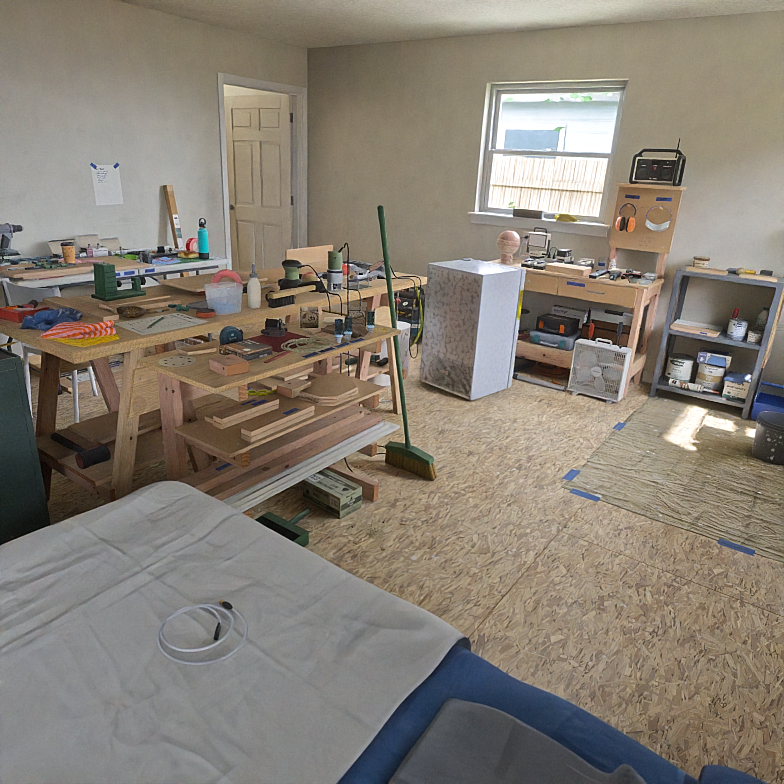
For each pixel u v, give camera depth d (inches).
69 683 38.37
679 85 158.29
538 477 122.78
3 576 47.54
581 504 113.64
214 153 202.93
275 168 241.85
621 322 167.47
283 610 45.63
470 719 36.76
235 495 85.89
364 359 132.24
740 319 156.99
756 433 135.92
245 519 55.33
